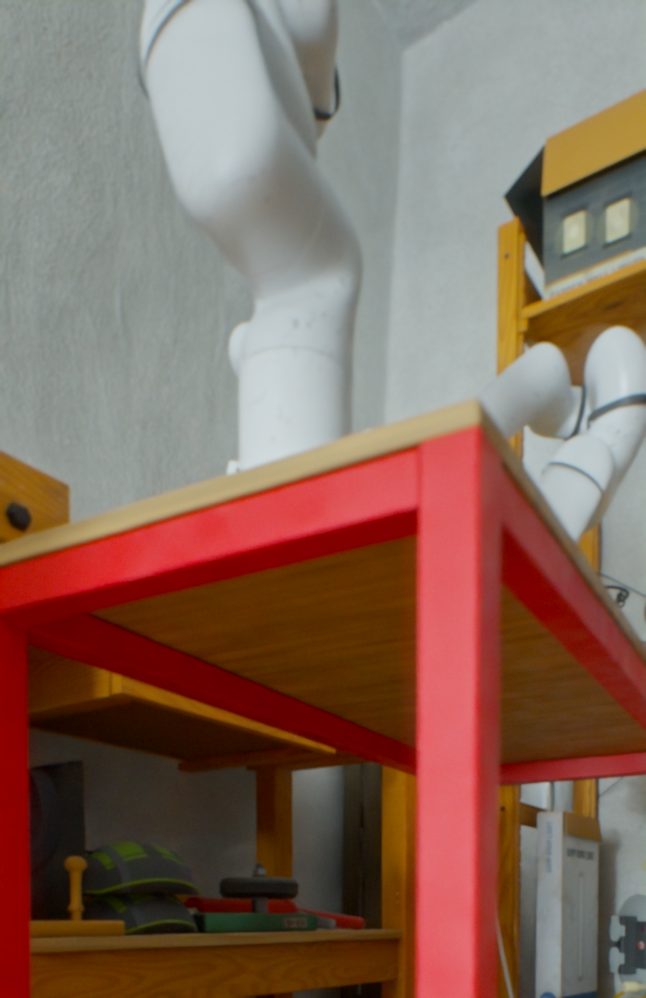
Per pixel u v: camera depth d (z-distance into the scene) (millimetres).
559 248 1643
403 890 1586
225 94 577
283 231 626
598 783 2090
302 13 750
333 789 2208
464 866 469
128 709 1150
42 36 1440
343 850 2149
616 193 1583
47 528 815
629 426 1239
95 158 1539
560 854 1721
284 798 1777
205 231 628
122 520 584
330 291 665
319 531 511
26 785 687
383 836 1607
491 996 492
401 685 979
